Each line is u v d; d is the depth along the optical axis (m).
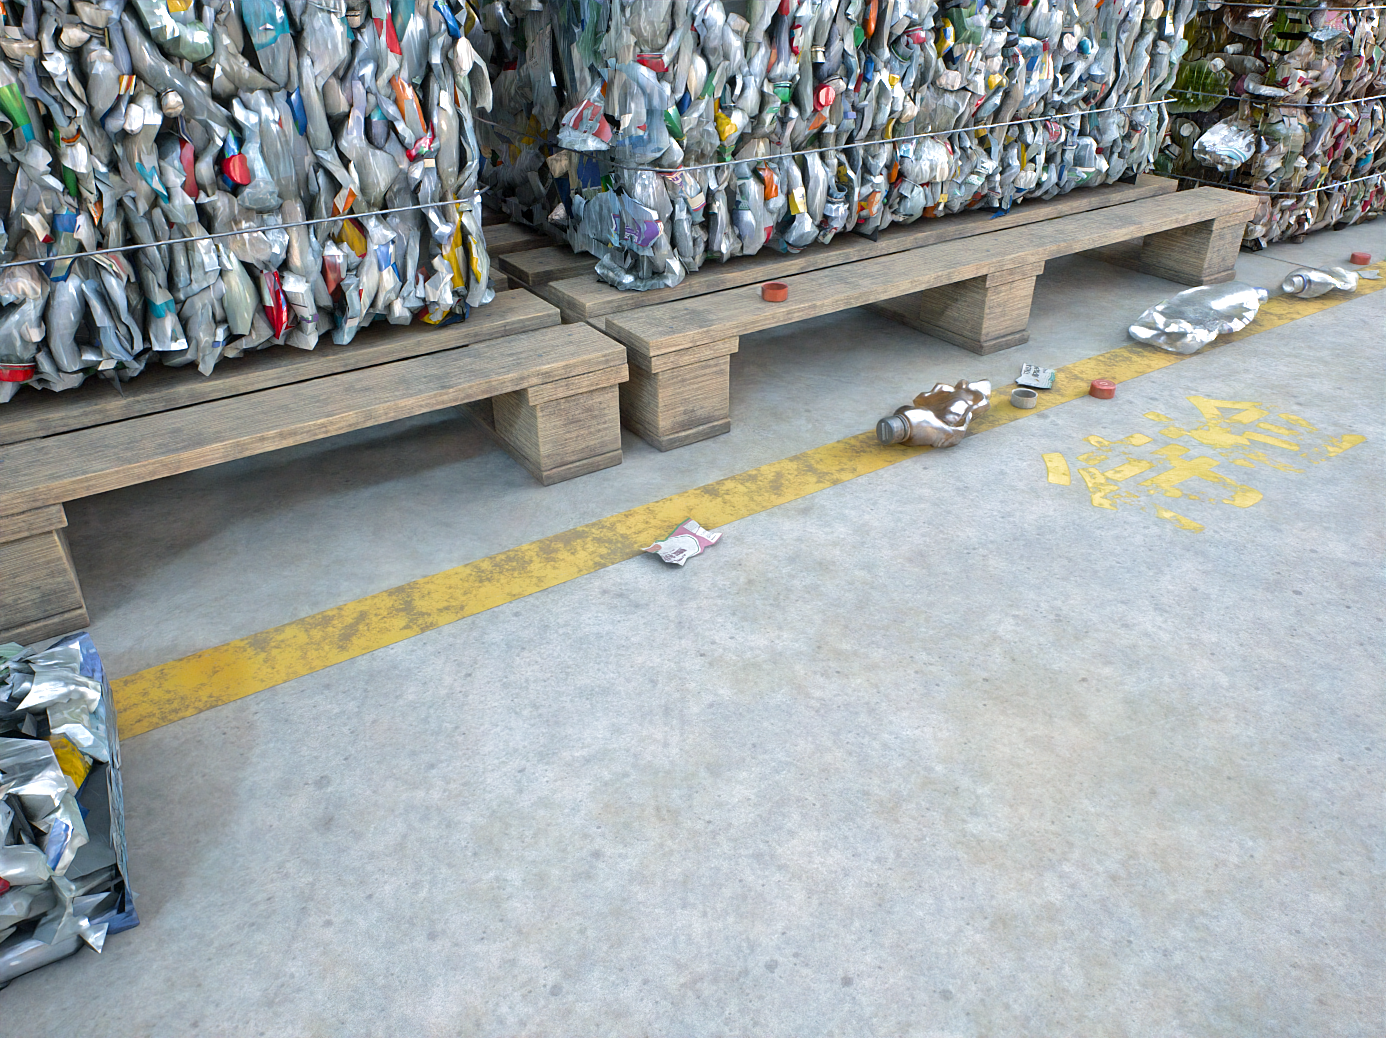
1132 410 1.259
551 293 1.256
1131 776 0.716
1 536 0.795
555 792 0.703
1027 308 1.439
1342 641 0.852
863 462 1.135
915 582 0.928
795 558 0.963
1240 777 0.715
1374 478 1.104
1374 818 0.683
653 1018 0.557
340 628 0.866
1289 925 0.609
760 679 0.808
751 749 0.740
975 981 0.577
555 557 0.964
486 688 0.799
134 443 0.866
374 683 0.804
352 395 0.955
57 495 0.809
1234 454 1.154
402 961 0.588
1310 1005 0.564
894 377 1.351
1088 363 1.394
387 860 0.651
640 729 0.758
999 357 1.414
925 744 0.744
